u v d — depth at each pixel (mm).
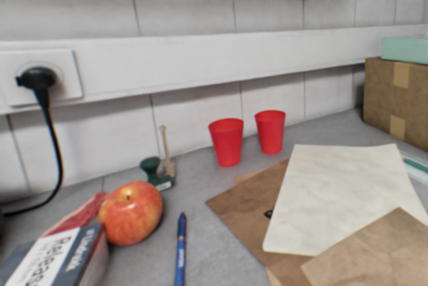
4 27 445
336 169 544
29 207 463
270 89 730
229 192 485
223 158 560
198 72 570
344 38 778
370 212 425
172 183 503
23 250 314
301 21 742
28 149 488
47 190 509
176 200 471
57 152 444
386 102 704
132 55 500
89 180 540
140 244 384
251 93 701
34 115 483
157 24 553
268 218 418
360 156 599
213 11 608
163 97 586
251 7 655
